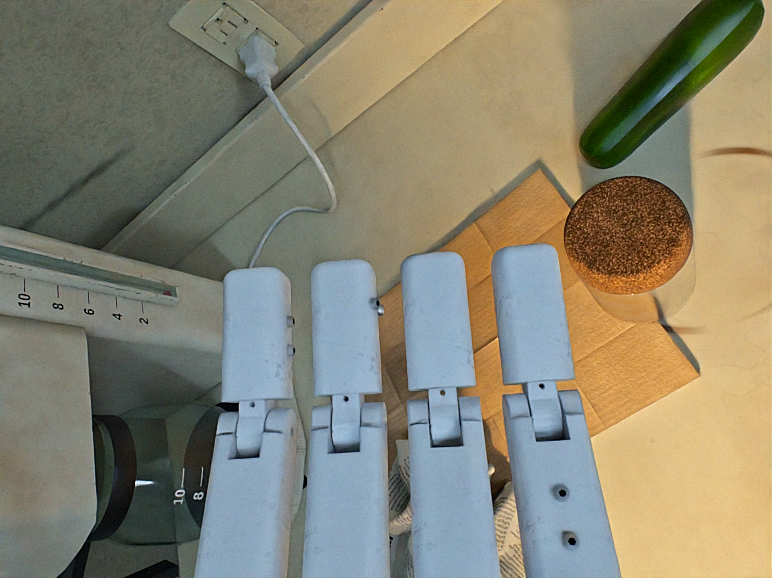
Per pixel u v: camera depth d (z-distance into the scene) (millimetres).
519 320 109
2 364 361
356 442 108
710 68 375
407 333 112
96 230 719
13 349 372
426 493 98
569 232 329
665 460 369
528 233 460
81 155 602
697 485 356
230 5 492
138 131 595
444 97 552
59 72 509
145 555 663
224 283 118
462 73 545
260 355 112
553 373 106
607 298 343
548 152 470
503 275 112
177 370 543
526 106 493
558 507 94
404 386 500
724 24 358
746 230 371
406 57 561
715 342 367
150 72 535
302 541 536
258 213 689
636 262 305
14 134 554
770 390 344
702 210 389
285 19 525
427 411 108
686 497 358
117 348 470
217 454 107
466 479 99
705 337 371
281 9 515
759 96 383
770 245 361
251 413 112
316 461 104
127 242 702
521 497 97
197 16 492
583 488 95
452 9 525
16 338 377
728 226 377
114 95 547
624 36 452
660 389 376
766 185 369
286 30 530
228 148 606
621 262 309
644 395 381
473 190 507
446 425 106
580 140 418
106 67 517
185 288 530
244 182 662
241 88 582
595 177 441
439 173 535
